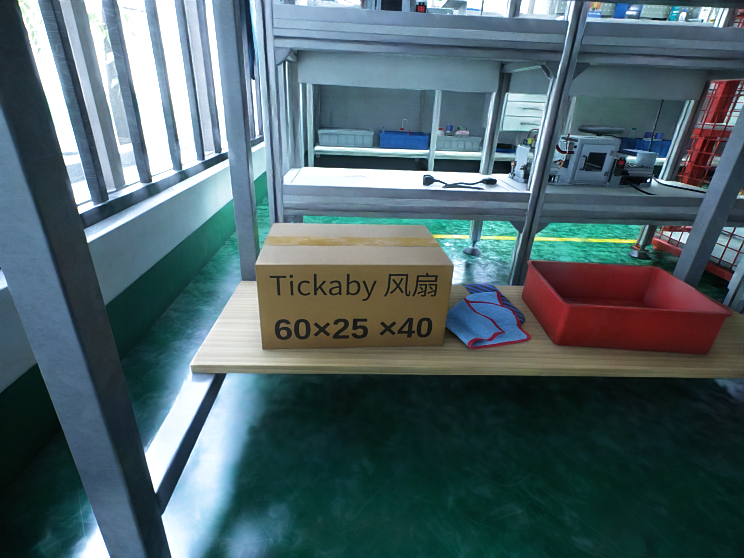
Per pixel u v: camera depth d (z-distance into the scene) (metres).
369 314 0.660
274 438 0.744
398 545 0.577
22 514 0.599
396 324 0.673
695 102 1.483
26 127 0.256
